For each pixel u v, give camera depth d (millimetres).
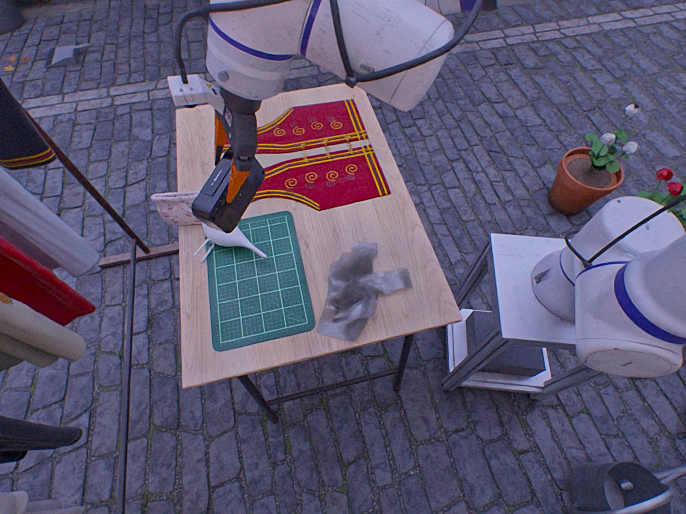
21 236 777
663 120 2307
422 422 1436
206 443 1405
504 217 1931
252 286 905
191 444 1401
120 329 1630
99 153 2177
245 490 1328
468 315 1498
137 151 2184
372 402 1477
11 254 679
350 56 374
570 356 1563
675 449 1390
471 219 1925
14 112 778
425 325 856
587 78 2524
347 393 1495
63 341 771
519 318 928
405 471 1352
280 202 1040
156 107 2383
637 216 734
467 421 1440
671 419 1437
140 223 1920
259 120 1213
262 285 906
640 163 2126
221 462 1369
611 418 1442
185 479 1343
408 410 1458
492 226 1904
